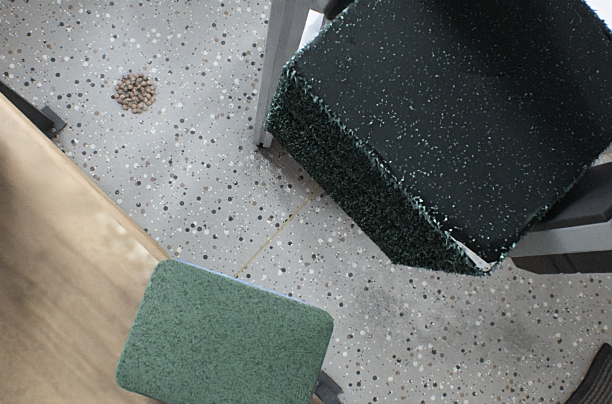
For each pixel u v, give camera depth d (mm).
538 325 1131
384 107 82
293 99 91
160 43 1105
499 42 85
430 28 84
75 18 1089
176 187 1071
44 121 1011
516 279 1138
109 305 267
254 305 244
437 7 84
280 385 240
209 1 1131
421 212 83
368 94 82
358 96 82
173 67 1102
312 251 1089
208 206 1074
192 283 241
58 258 267
